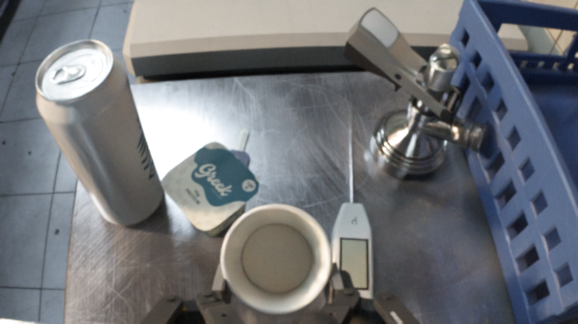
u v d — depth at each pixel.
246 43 0.526
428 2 0.590
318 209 0.399
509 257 0.349
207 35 0.520
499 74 0.351
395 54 0.349
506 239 0.355
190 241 0.374
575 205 0.262
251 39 0.525
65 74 0.257
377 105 0.471
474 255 0.379
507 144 0.350
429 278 0.365
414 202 0.407
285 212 0.255
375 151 0.422
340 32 0.536
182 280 0.354
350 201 0.394
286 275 0.293
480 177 0.400
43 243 1.225
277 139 0.439
